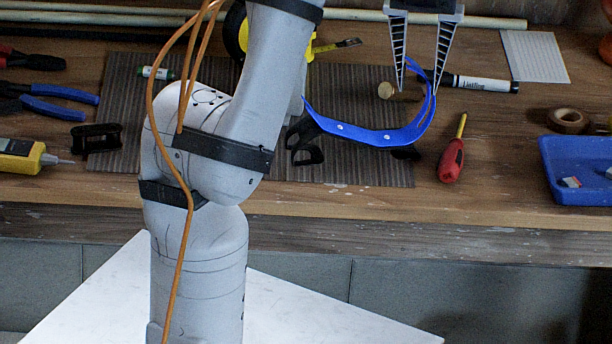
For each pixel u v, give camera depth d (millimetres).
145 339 1622
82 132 1885
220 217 1452
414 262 2534
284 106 1398
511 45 2210
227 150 1354
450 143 1946
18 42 2127
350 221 1908
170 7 2243
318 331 1652
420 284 2558
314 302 1694
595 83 2136
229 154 1356
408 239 1923
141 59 2102
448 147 1924
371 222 1909
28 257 2525
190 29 2190
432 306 2582
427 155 1949
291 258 2529
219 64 2104
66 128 1947
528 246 1930
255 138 1372
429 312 2589
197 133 1362
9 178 1845
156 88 2039
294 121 1991
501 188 1896
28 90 2004
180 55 2118
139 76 2063
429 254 1936
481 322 2601
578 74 2154
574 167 1942
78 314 1649
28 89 2004
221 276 1447
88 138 1931
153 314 1494
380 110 2028
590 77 2149
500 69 2151
